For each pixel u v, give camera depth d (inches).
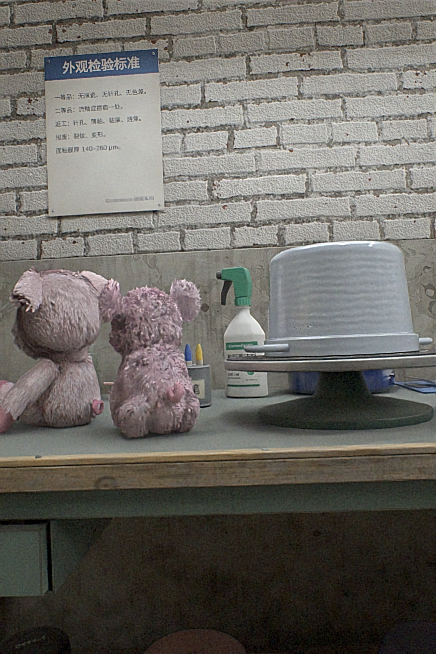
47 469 21.03
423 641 39.79
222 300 42.54
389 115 51.01
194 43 52.30
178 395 23.31
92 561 50.90
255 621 49.87
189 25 52.39
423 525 49.36
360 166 50.98
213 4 52.33
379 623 49.26
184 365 25.65
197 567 50.34
